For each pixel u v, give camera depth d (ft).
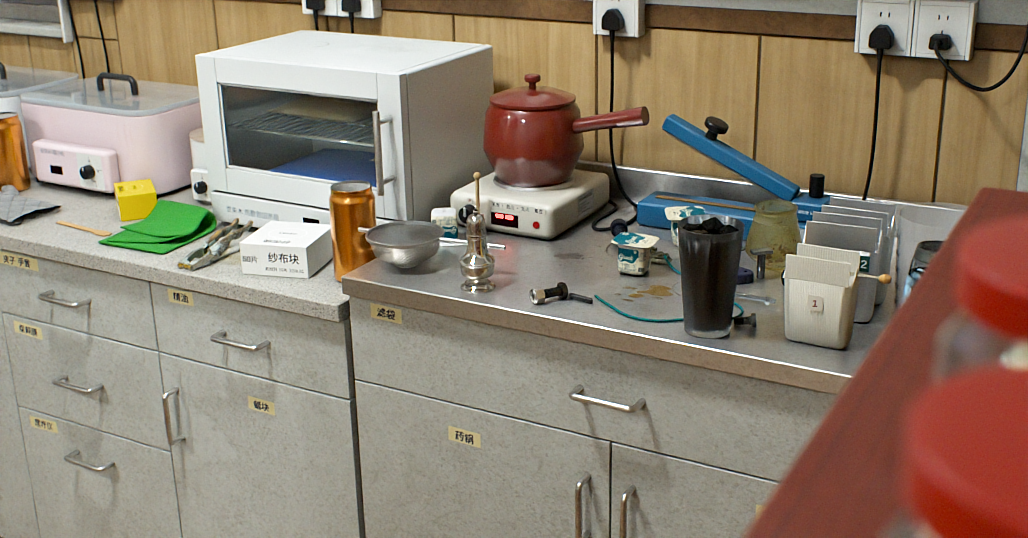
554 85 7.299
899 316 2.359
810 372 4.980
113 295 7.080
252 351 6.644
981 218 2.917
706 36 6.735
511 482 6.011
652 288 5.852
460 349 5.917
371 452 6.426
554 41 7.211
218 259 6.855
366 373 6.273
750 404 5.218
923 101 6.262
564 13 7.114
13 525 8.326
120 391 7.314
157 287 6.870
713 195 6.937
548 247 6.443
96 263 6.993
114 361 7.257
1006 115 6.083
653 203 6.685
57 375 7.574
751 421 5.240
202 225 7.369
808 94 6.549
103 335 7.235
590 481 5.767
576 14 7.078
